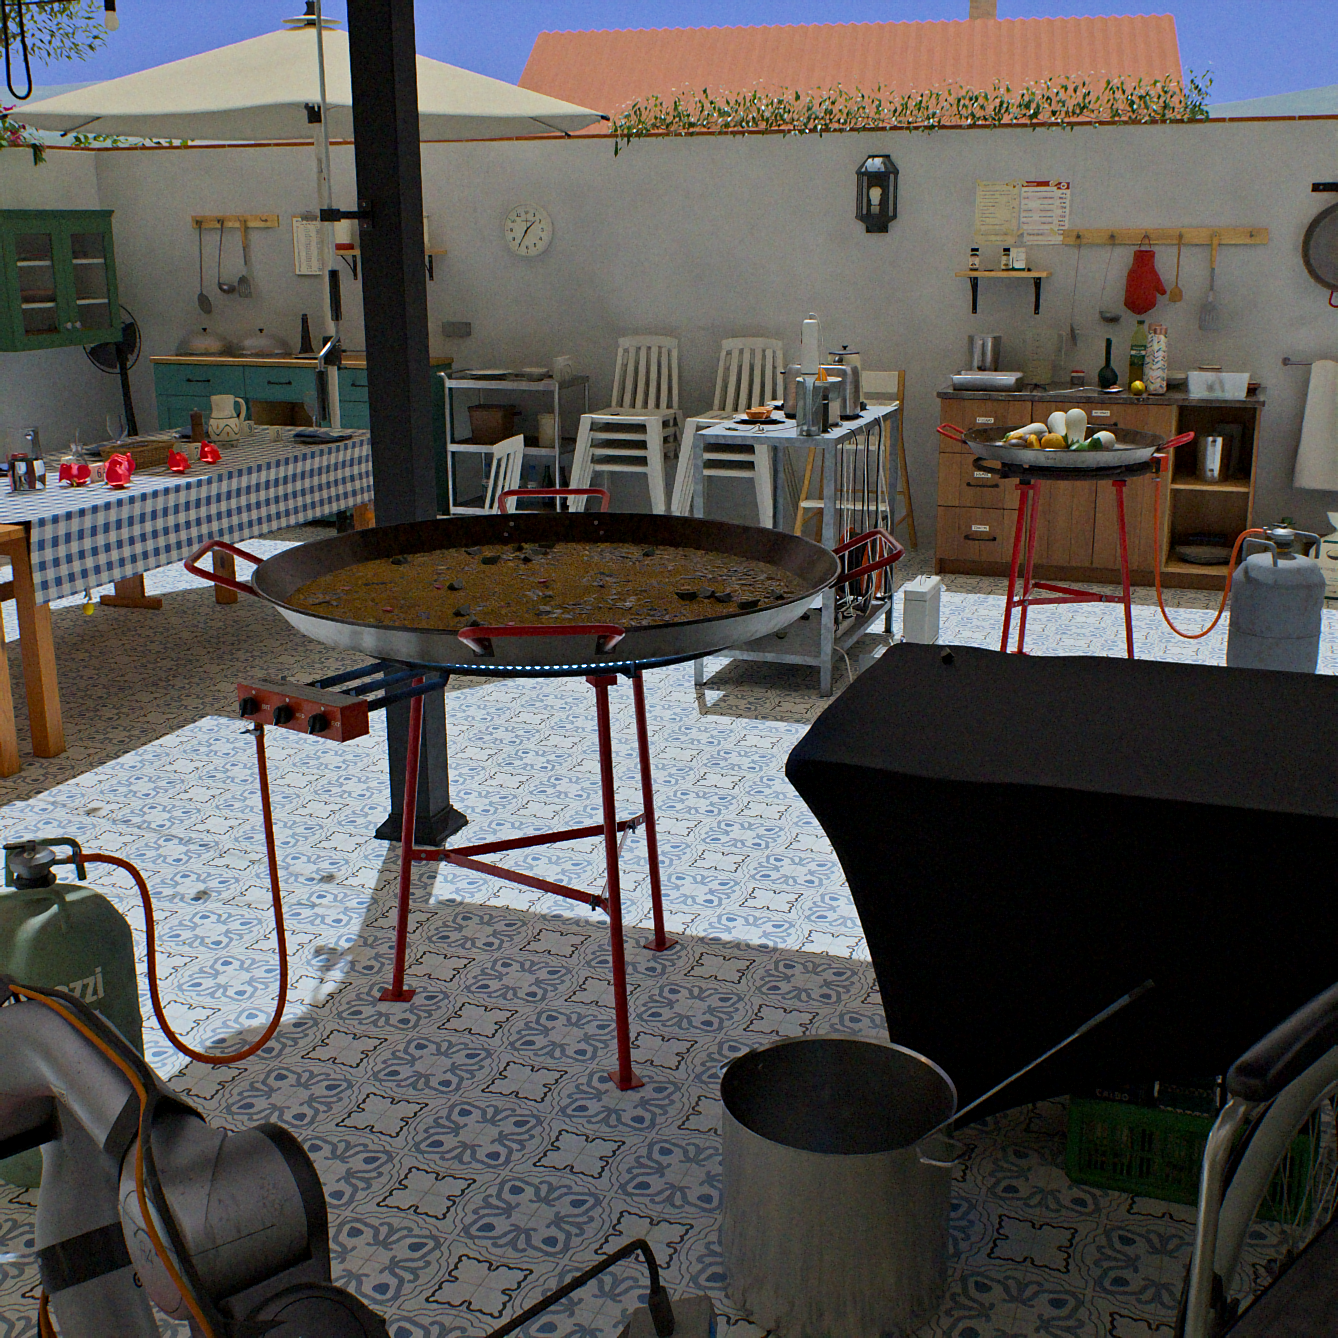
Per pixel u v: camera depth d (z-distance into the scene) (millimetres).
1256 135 7252
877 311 8018
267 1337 678
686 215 8225
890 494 6485
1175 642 6418
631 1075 3183
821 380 5548
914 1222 2398
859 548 6292
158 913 3978
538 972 3651
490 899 4044
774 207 8064
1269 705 3002
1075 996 2675
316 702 2709
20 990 844
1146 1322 2481
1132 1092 2793
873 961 2849
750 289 8208
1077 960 2652
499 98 6397
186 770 5015
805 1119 2708
